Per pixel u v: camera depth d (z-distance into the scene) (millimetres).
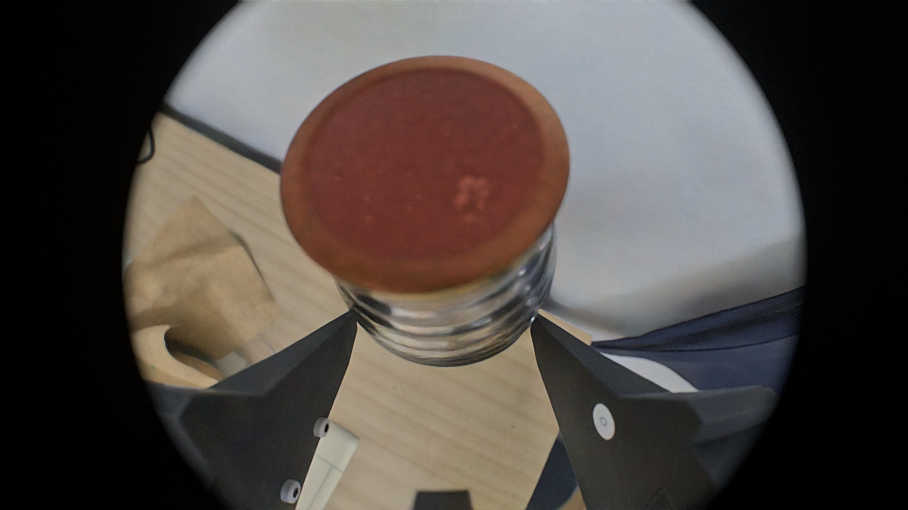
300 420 81
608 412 74
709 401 50
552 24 82
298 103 189
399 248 57
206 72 200
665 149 101
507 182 61
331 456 213
